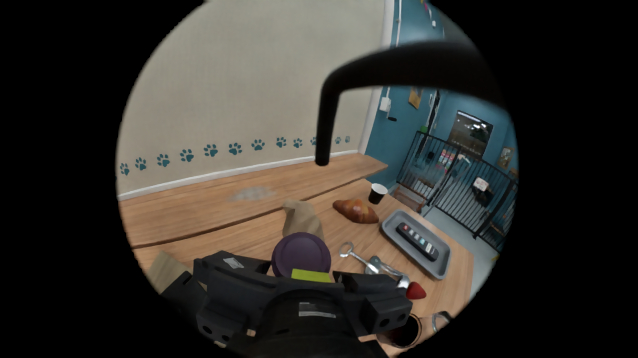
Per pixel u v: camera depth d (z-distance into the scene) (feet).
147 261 0.339
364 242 0.954
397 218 1.213
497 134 5.427
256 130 1.469
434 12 1.983
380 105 2.486
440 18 2.473
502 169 4.517
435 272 0.650
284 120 1.629
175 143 0.933
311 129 1.963
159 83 0.569
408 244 0.925
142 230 0.494
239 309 0.164
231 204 1.106
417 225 1.090
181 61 0.619
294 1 0.833
